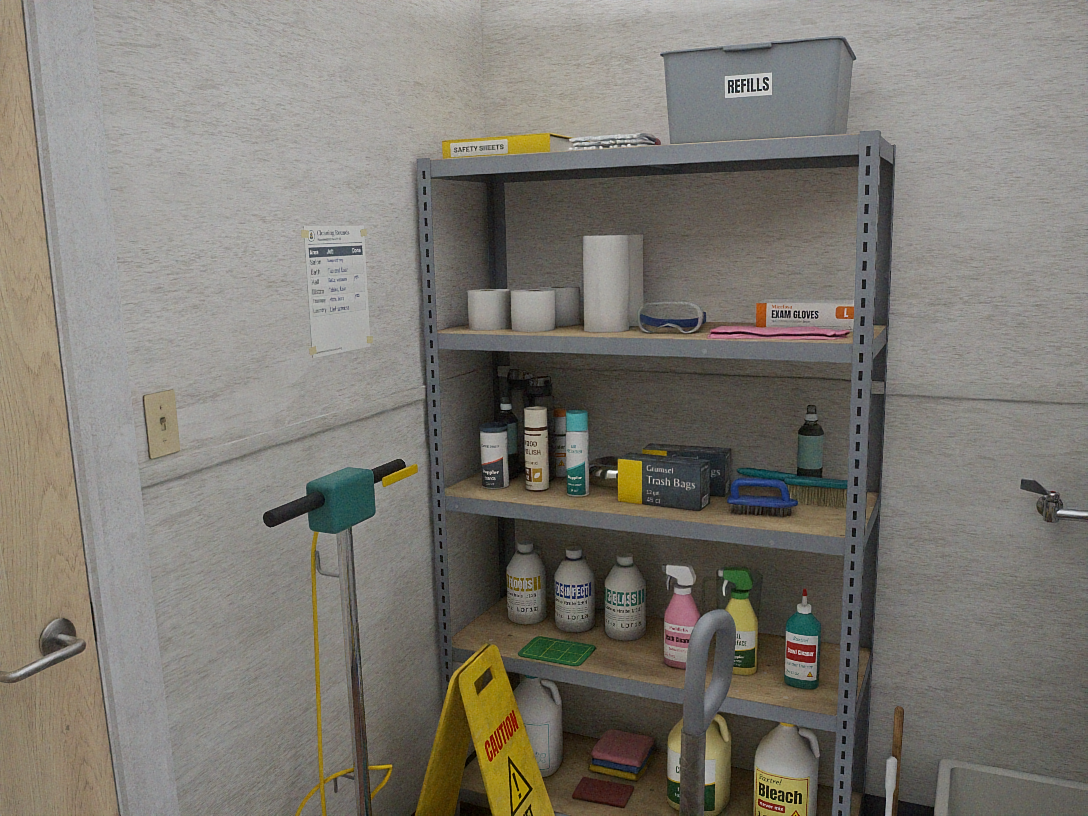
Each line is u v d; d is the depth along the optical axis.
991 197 2.164
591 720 2.875
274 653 1.973
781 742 2.370
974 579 2.332
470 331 2.395
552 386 2.723
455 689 2.227
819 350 2.003
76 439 1.503
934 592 2.378
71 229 1.458
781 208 2.367
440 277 2.498
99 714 1.575
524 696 2.663
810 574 2.506
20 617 1.430
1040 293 2.157
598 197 2.564
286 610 2.001
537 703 2.648
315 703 2.109
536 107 2.591
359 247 2.164
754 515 2.228
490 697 2.286
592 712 2.869
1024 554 2.272
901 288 2.283
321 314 2.053
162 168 1.631
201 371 1.745
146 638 1.633
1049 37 2.055
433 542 2.540
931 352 2.281
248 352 1.856
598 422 2.683
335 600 2.157
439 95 2.439
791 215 2.360
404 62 2.284
